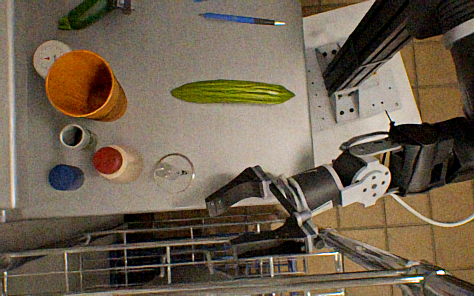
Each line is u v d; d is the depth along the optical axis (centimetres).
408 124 68.6
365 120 122.2
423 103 170.8
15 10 31.4
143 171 79.9
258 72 81.7
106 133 80.5
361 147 64.0
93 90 80.3
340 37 124.4
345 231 166.1
